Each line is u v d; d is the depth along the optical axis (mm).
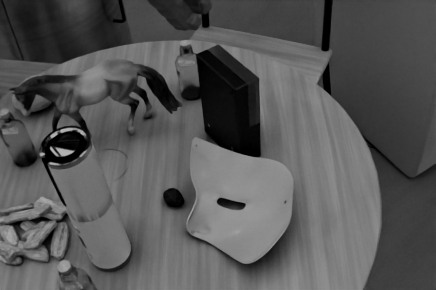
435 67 1346
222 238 706
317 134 819
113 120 874
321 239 697
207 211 718
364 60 1608
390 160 1725
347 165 775
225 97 716
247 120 730
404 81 1486
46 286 678
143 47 999
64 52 1424
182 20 594
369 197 734
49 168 545
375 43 1523
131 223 736
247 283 663
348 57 1675
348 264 669
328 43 1387
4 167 825
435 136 1531
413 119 1526
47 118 891
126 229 730
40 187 791
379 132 1711
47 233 712
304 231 707
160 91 807
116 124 867
